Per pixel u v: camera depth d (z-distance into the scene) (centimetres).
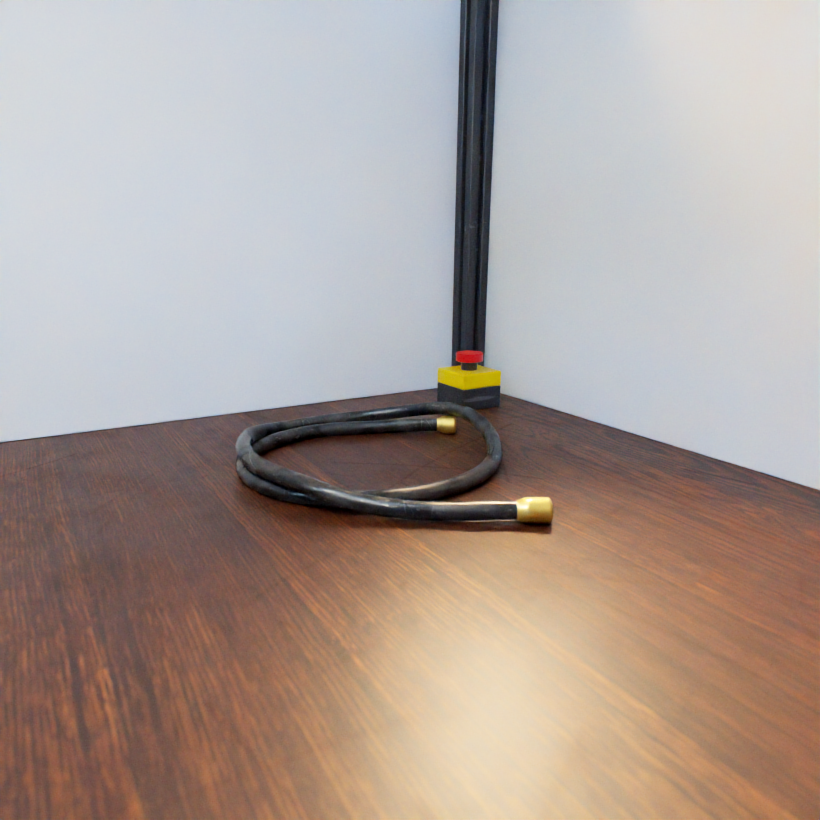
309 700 35.8
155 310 85.9
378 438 82.3
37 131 76.0
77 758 32.3
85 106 77.7
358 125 94.2
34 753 32.7
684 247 75.4
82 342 82.6
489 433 75.8
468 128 99.6
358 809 29.2
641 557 51.8
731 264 70.9
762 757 32.5
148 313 85.6
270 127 88.3
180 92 82.2
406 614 43.8
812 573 49.8
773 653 40.3
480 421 78.6
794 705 36.1
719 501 63.0
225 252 88.7
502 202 101.0
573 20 85.5
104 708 35.5
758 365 69.7
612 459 74.7
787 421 67.8
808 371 65.5
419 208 101.8
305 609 44.4
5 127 74.6
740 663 39.3
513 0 94.3
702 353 75.0
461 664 38.7
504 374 105.4
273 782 30.6
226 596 46.0
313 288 95.9
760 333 69.1
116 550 52.9
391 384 106.0
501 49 97.4
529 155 94.9
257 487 63.5
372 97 94.4
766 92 66.2
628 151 80.4
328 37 89.6
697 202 73.4
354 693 36.3
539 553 52.3
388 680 37.4
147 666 38.7
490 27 96.9
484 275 105.6
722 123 70.1
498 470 70.9
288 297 94.3
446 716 34.6
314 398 99.7
